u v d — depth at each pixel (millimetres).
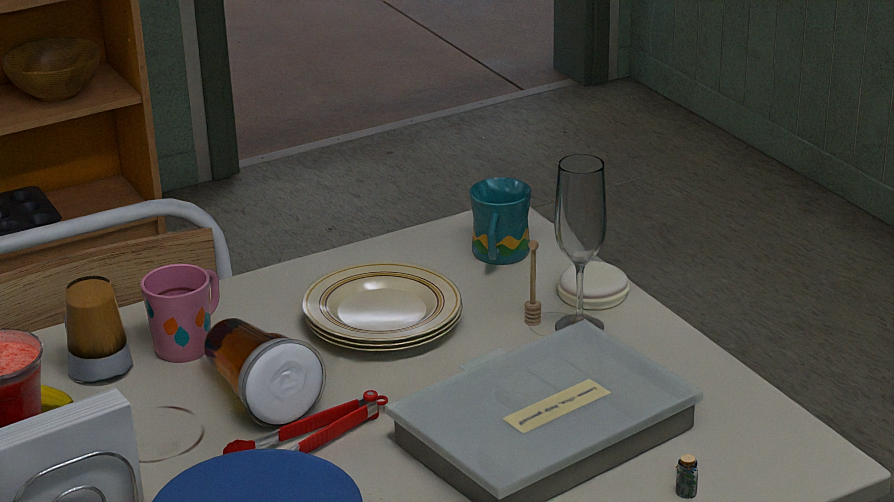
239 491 1583
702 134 4233
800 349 3327
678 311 3468
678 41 4329
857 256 3654
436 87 4545
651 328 1987
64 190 3870
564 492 1709
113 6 3640
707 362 1918
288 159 4167
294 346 1799
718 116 4252
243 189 4025
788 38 3929
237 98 4515
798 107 3965
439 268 2129
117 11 3623
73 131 3835
